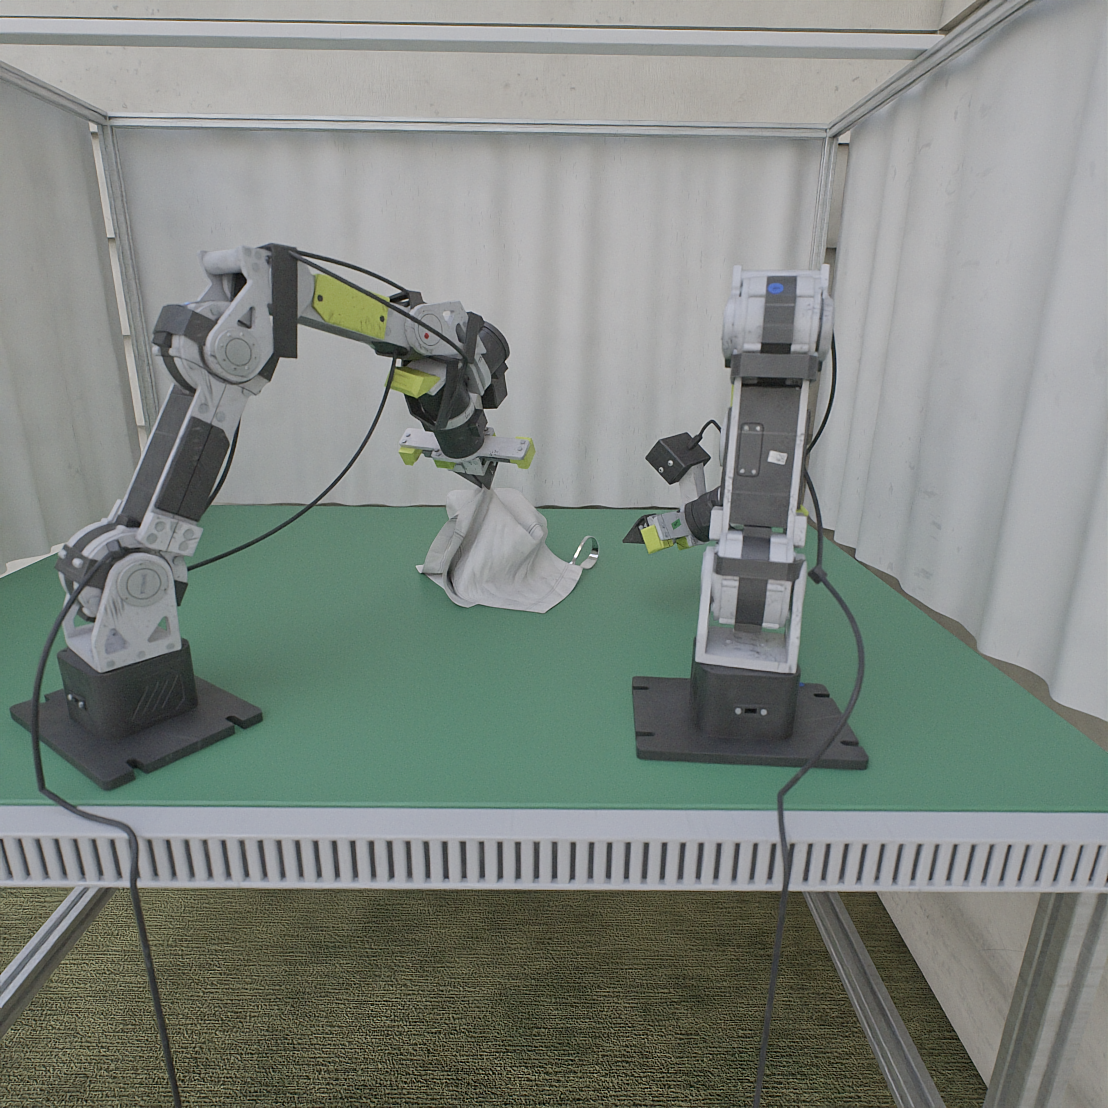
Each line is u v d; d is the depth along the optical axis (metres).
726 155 1.204
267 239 1.246
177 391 0.611
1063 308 0.661
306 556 1.064
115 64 1.242
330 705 0.646
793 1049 1.102
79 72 1.244
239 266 0.579
